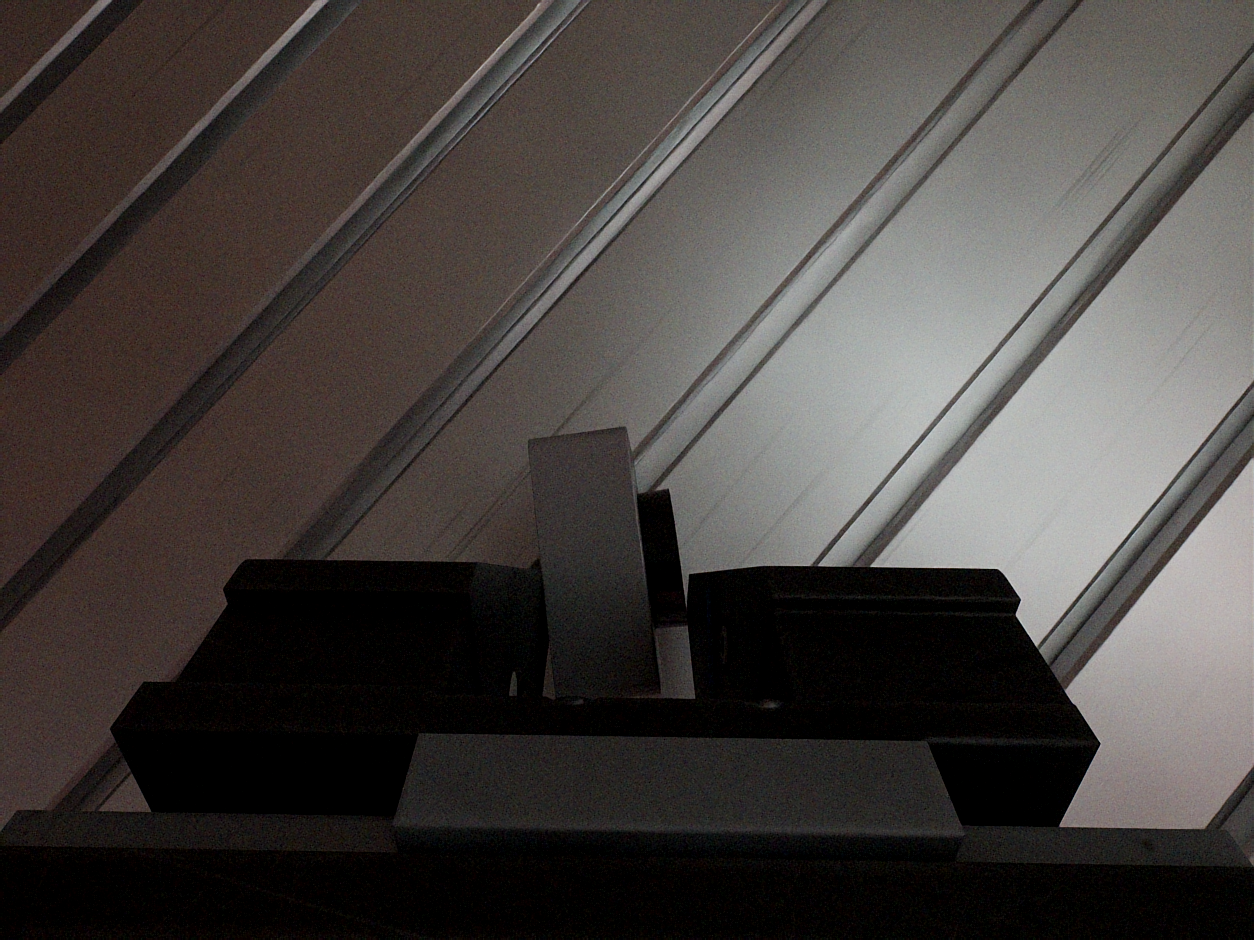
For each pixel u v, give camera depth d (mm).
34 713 195
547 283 213
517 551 193
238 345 211
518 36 216
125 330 209
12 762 194
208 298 209
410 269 206
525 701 63
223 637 74
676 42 211
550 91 211
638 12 213
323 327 205
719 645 116
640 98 209
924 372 193
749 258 200
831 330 196
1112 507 185
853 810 54
